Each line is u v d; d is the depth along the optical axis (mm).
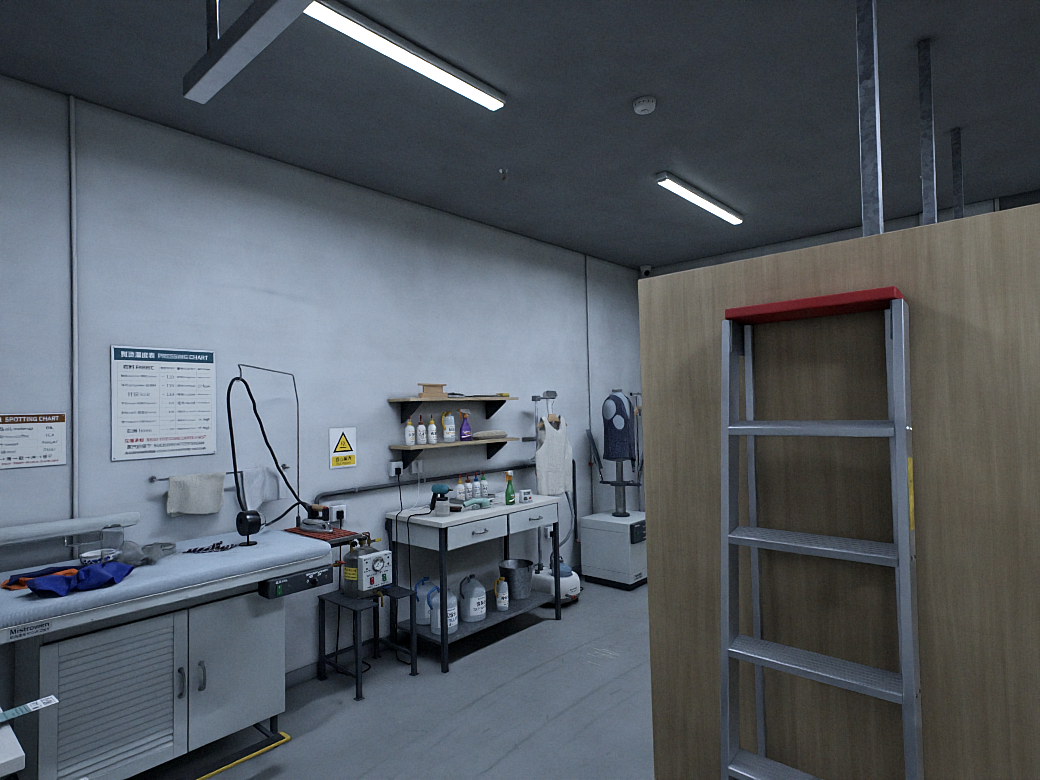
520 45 2295
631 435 5030
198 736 2395
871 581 1474
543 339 4961
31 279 2476
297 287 3341
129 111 2732
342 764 2508
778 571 1622
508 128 2966
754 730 1665
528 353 4810
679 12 2131
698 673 1776
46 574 2218
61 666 2083
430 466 4006
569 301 5254
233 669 2502
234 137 3001
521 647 3662
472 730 2739
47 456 2487
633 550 4736
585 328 5422
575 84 2580
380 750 2601
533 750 2569
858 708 1494
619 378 5823
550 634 3858
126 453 2692
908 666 1270
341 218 3568
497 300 4560
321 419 3420
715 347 1743
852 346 1503
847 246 1512
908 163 3561
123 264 2719
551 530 4889
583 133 3041
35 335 2478
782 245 5216
